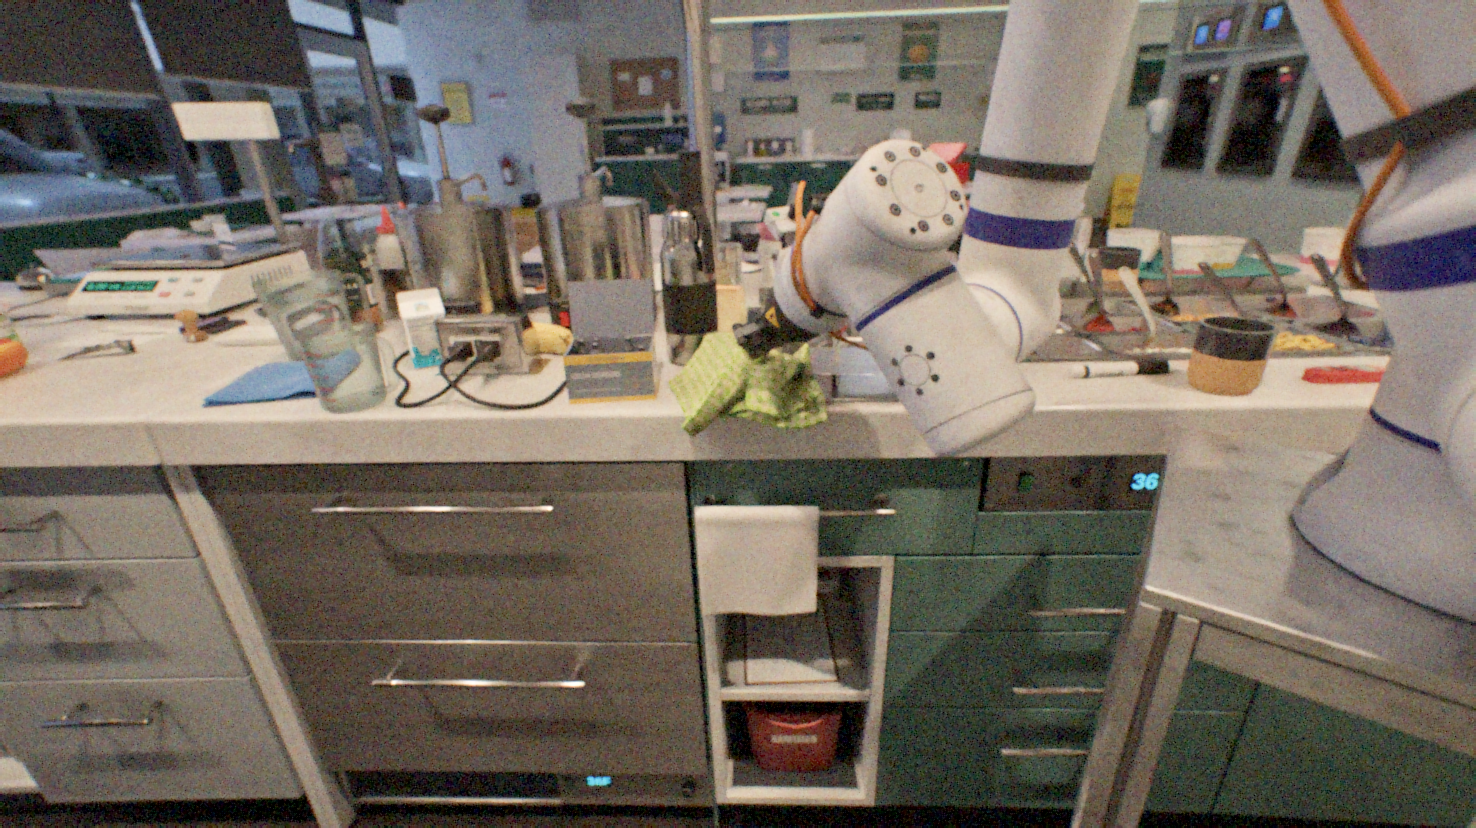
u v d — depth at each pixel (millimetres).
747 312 1257
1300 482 639
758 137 7610
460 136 7723
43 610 1030
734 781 1177
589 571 961
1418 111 311
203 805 1301
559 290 1101
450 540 949
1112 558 918
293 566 979
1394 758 1047
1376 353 940
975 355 519
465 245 1075
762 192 4851
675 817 1239
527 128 7661
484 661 1042
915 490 885
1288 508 598
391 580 983
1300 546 546
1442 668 427
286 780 1176
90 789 1198
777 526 869
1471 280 314
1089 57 518
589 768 1134
